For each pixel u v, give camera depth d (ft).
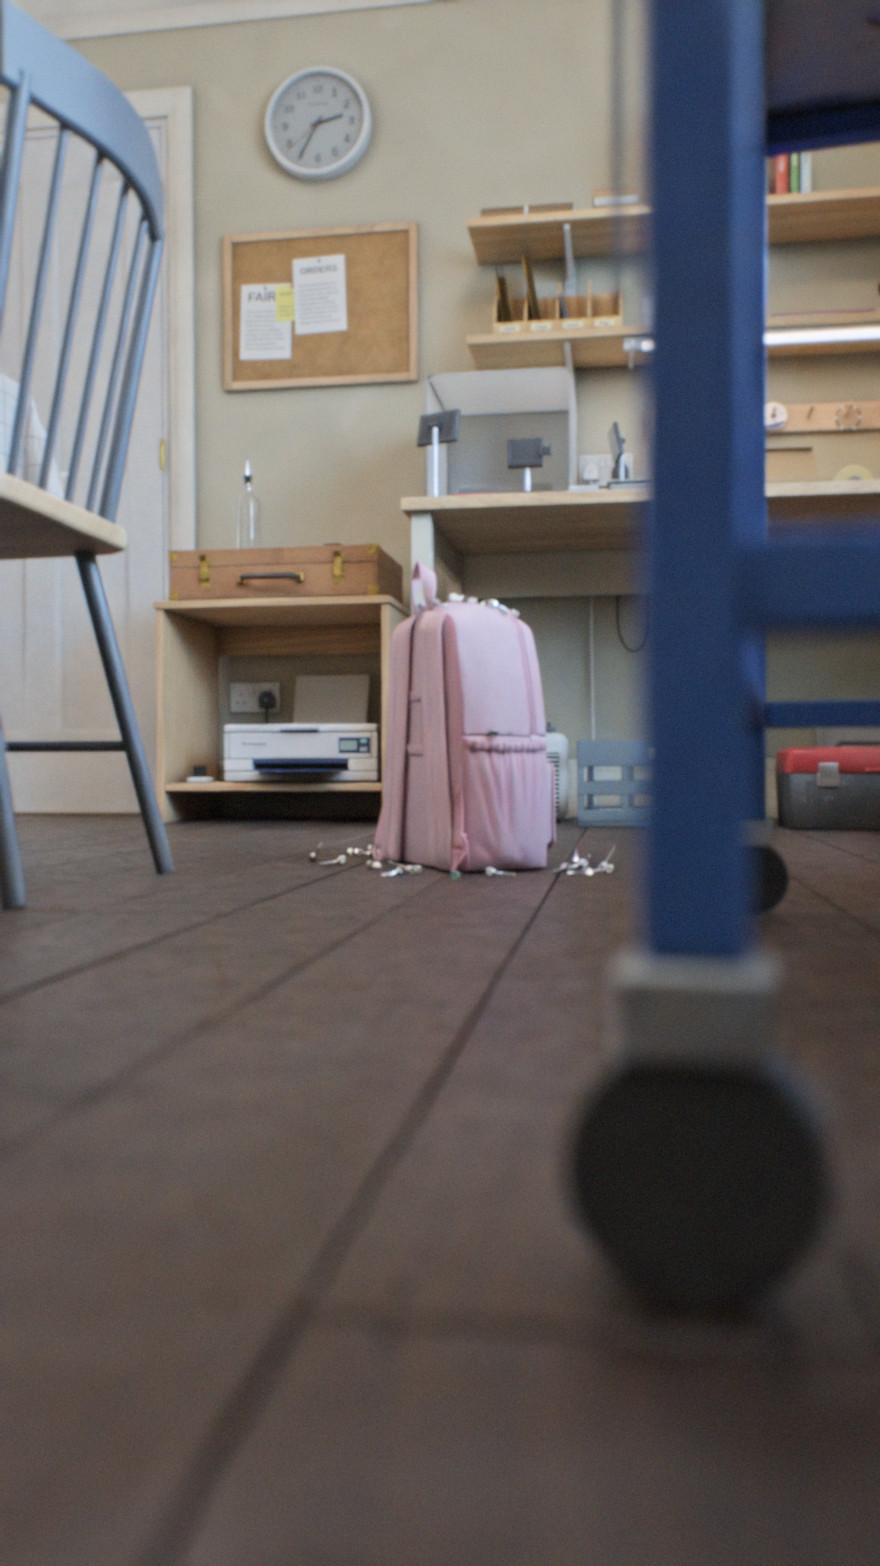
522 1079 1.777
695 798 1.010
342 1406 0.874
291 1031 2.108
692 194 1.002
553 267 10.716
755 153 3.641
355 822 9.865
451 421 9.184
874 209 9.732
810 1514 0.747
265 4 11.031
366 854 6.134
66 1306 1.037
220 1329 0.993
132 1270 1.110
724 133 0.994
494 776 5.163
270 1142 1.487
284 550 9.697
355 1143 1.482
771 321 9.638
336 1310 1.025
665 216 1.008
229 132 11.164
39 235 11.485
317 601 9.601
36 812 12.060
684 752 1.012
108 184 11.410
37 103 4.031
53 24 11.343
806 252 10.373
